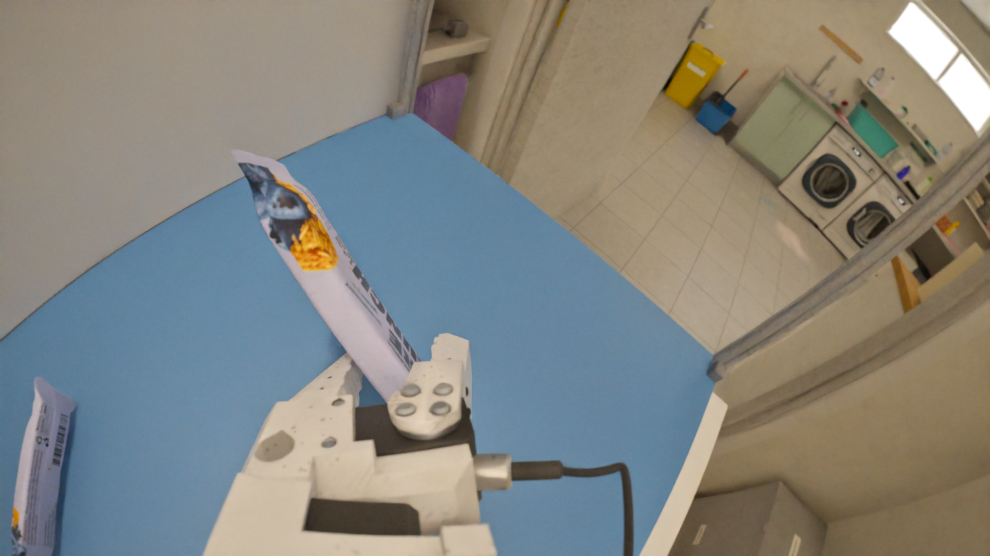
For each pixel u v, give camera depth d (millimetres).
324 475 85
